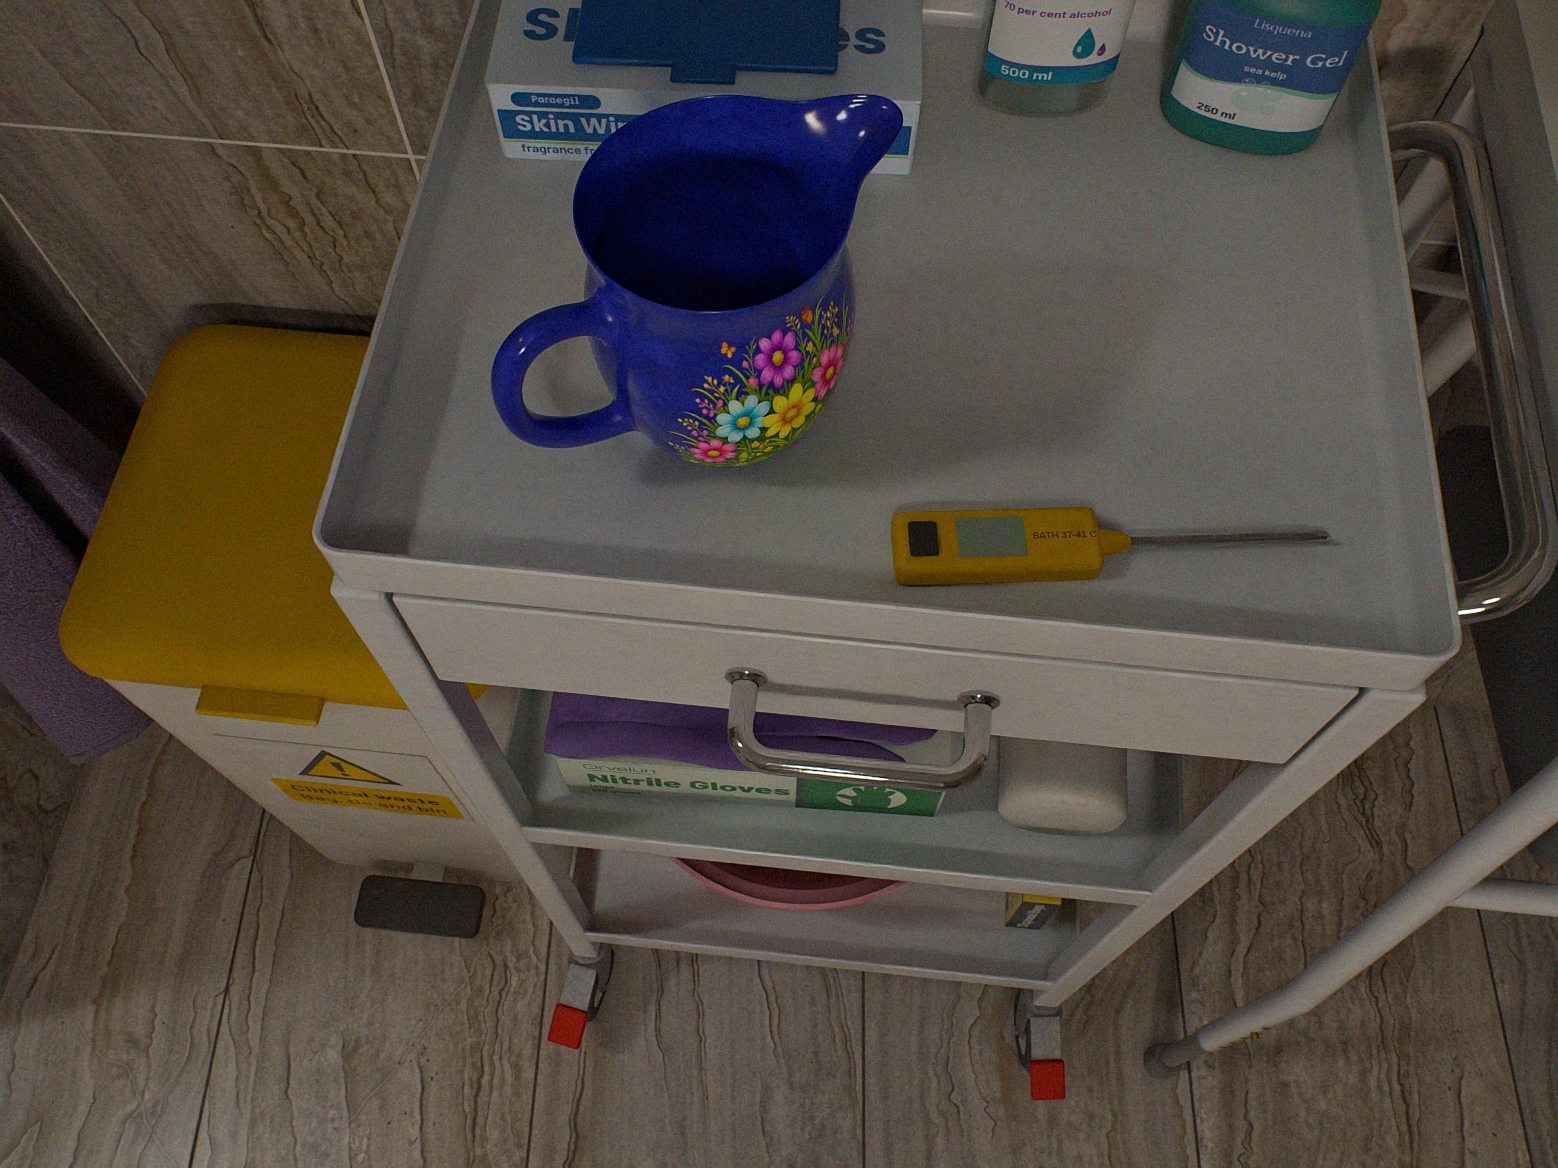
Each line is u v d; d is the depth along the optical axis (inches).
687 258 20.78
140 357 41.09
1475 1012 48.19
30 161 33.50
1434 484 19.45
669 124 18.16
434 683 23.05
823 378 18.54
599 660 21.36
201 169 33.12
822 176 18.41
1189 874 28.47
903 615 18.62
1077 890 30.77
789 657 20.44
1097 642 18.74
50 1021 47.76
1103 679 19.94
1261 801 23.85
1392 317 21.51
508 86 22.32
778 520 20.44
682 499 20.61
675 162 18.68
